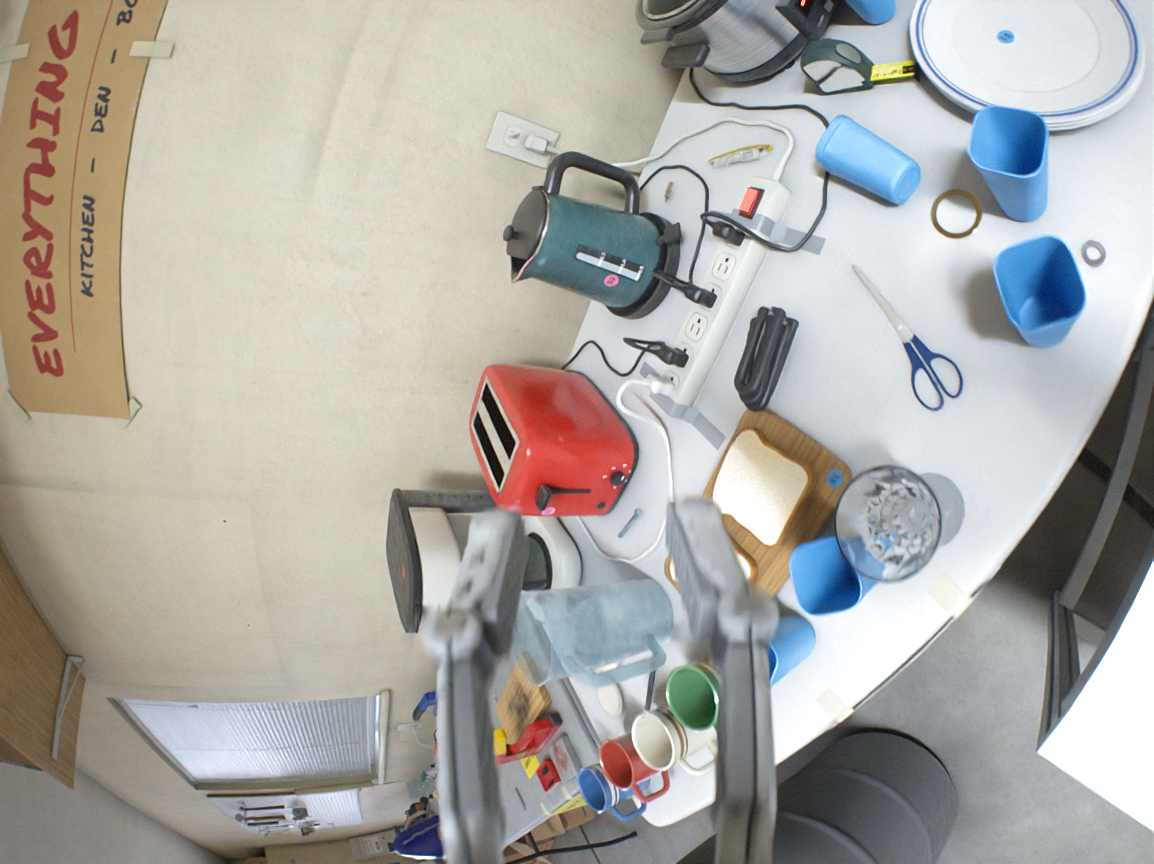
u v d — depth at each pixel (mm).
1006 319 268
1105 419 513
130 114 318
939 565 316
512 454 621
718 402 559
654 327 670
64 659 653
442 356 819
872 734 854
